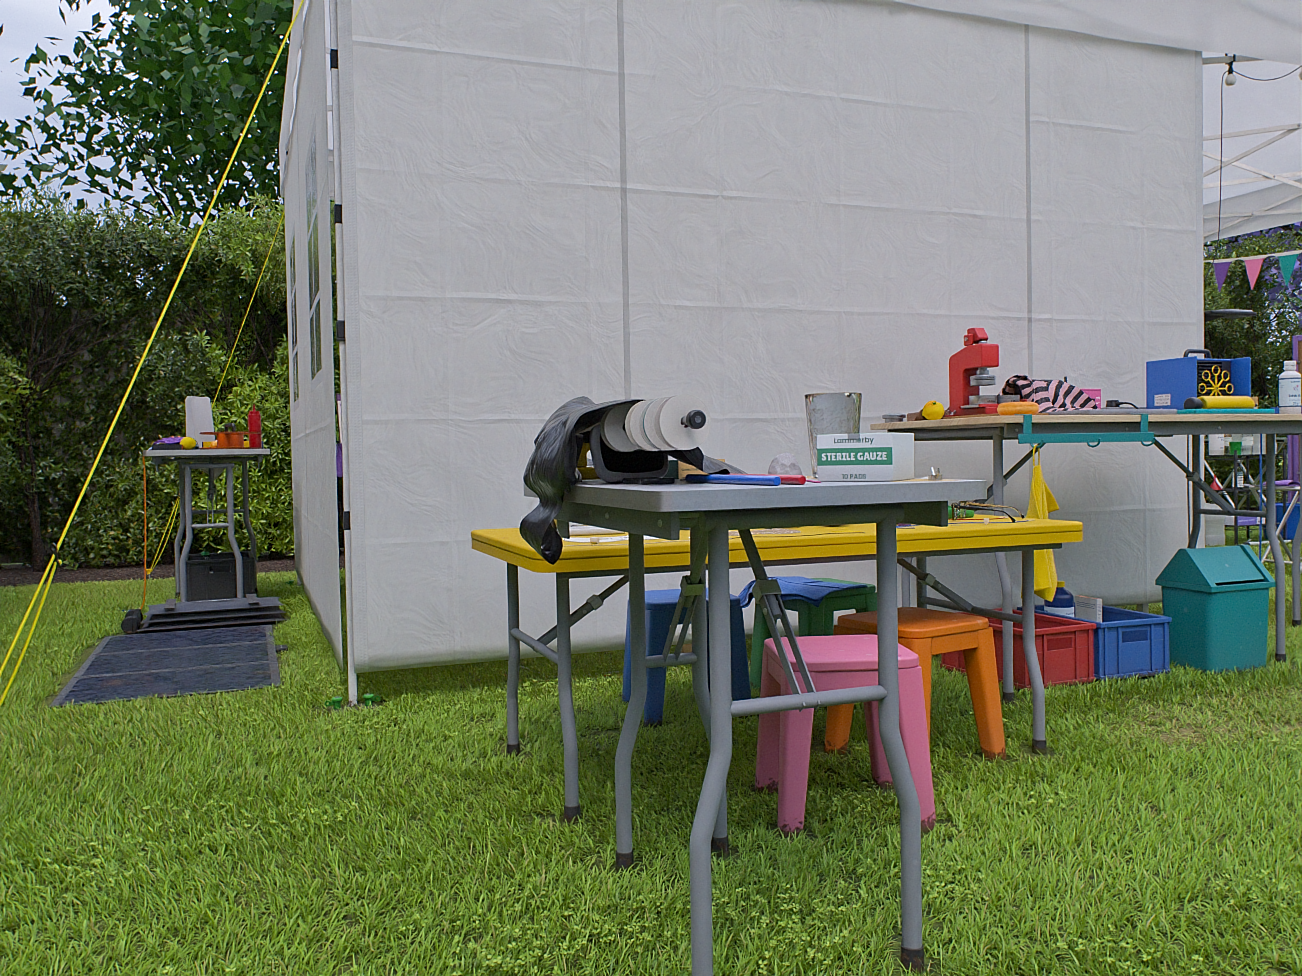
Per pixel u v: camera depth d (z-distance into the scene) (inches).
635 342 120.62
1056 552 142.38
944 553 84.34
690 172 122.69
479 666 130.74
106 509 282.51
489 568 115.02
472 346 114.01
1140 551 147.67
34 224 260.87
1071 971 51.55
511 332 115.46
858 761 88.63
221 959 55.42
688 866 65.46
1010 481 139.58
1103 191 144.31
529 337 116.18
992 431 108.29
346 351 109.36
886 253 132.24
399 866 66.80
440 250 112.64
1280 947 54.38
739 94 124.73
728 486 48.67
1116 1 143.78
